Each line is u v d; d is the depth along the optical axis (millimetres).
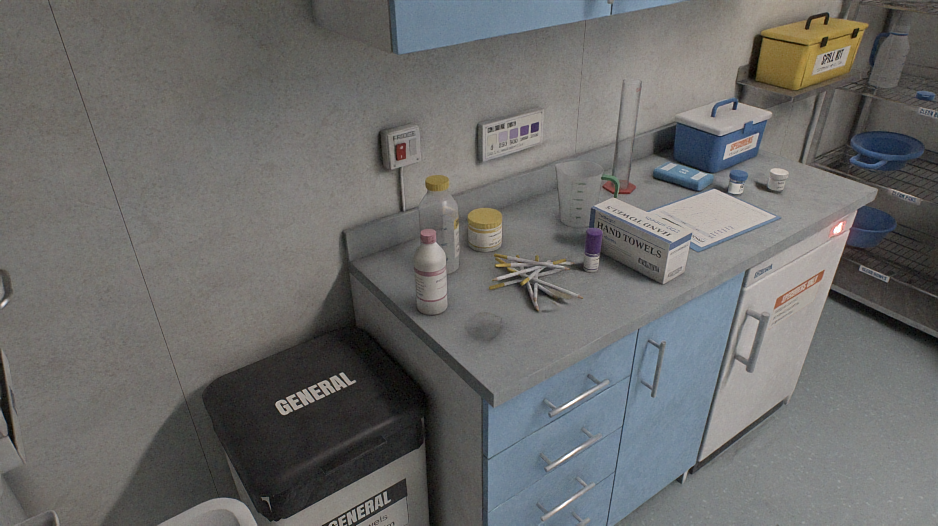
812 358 2621
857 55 2735
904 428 2296
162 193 1266
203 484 1640
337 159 1465
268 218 1426
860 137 2780
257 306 1507
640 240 1492
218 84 1240
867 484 2095
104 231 1232
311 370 1466
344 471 1336
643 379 1568
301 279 1548
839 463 2168
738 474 2134
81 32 1074
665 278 1482
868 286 2913
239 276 1445
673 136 2166
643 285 1485
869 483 2098
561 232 1699
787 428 2303
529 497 1483
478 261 1582
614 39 1828
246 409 1365
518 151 1793
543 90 1750
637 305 1419
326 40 1330
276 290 1519
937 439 2252
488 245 1608
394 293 1469
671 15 1927
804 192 1884
